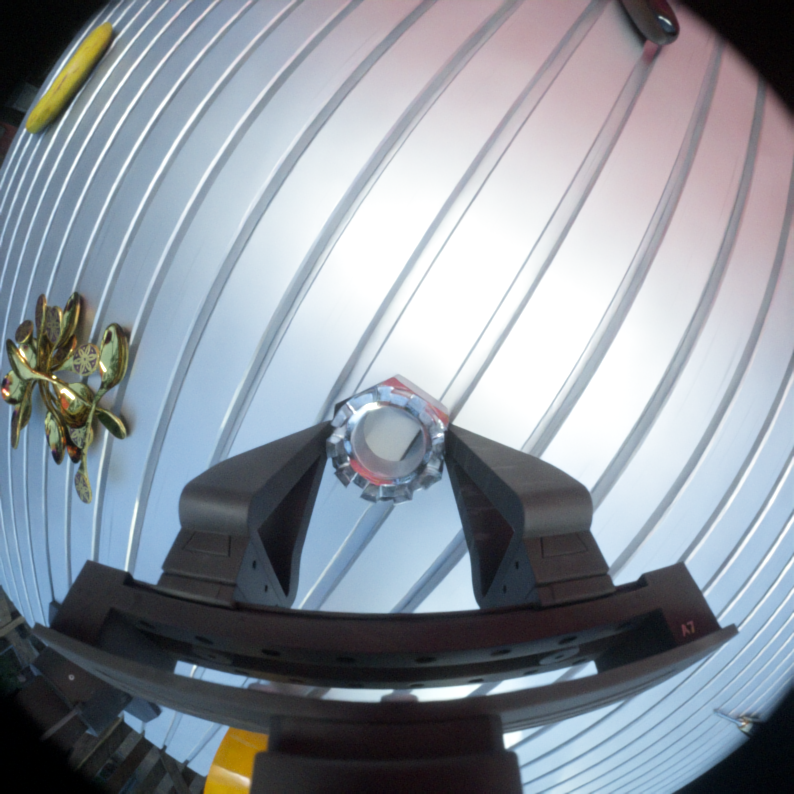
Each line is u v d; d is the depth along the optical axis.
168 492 0.180
